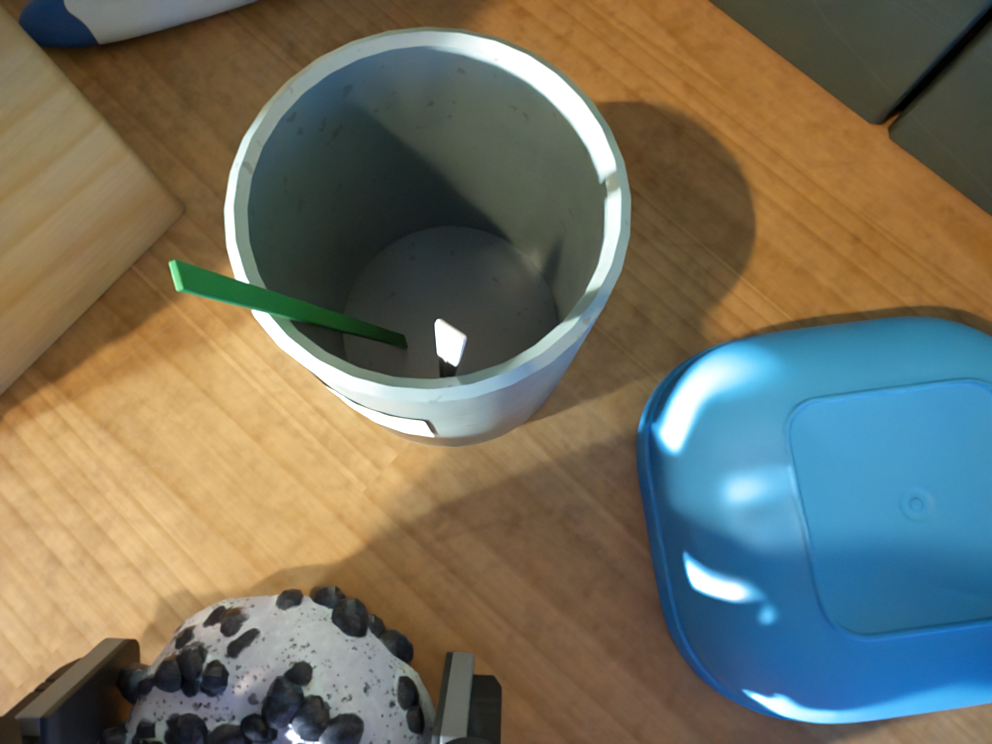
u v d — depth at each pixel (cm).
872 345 17.4
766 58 23.6
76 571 20.1
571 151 14.8
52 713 15.2
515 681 19.5
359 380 12.5
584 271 16.0
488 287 21.3
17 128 15.8
